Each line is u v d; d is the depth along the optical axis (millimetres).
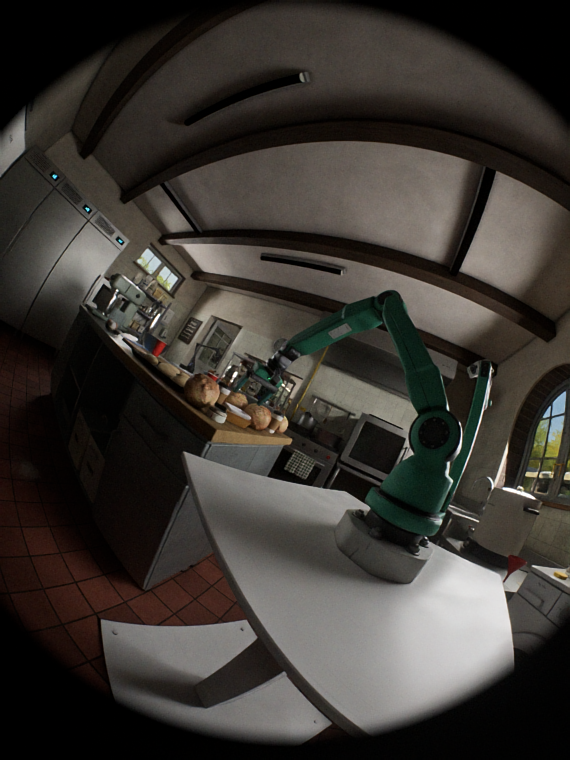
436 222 1140
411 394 324
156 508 514
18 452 504
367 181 1138
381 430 2149
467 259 1234
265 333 3804
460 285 1364
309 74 457
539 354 1156
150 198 2170
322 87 536
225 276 3786
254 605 100
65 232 1331
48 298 1487
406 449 1946
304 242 1934
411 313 2306
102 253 1929
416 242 1421
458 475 373
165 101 675
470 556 584
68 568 296
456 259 1248
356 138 759
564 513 364
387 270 1919
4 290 879
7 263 796
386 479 294
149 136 1073
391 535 228
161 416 616
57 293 1581
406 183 994
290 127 819
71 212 1261
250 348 3783
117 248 2089
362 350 3099
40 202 825
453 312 1854
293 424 2488
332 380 3199
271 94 651
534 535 502
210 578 748
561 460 690
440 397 285
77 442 786
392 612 115
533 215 540
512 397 1485
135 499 544
